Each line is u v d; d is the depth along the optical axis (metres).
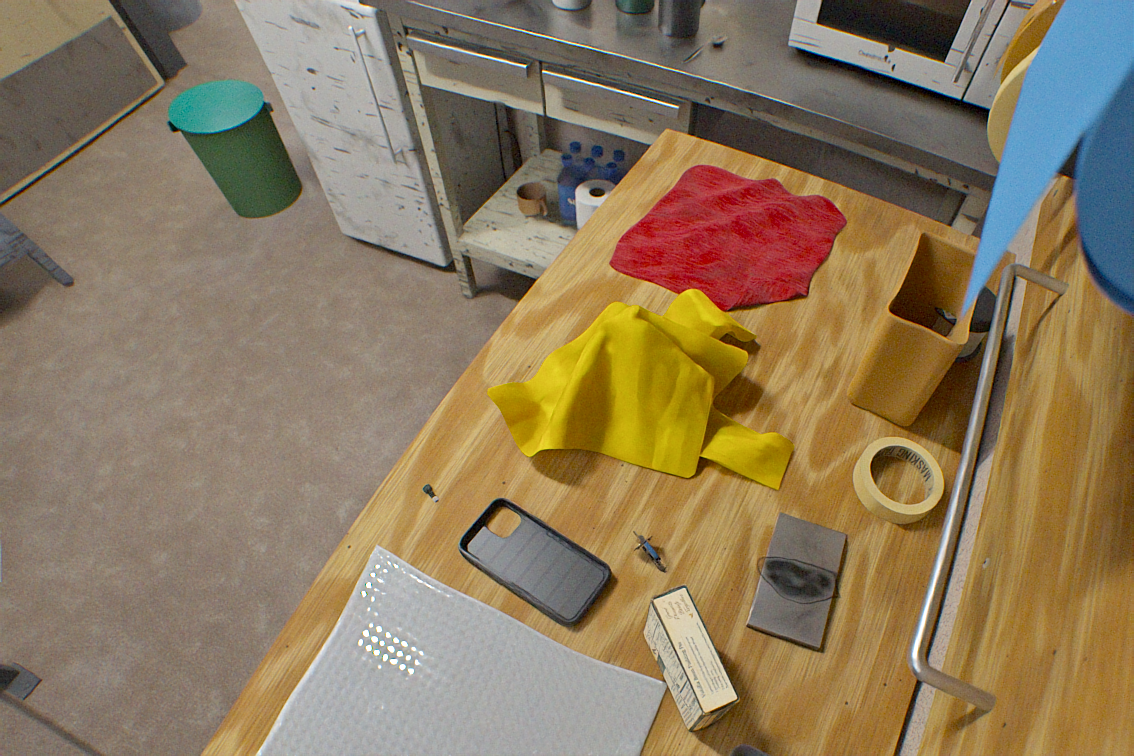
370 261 2.021
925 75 1.001
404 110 1.464
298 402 1.773
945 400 0.736
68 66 2.137
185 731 1.378
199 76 2.482
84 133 2.230
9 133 2.050
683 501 0.663
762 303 0.781
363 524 0.638
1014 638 0.392
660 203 0.859
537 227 1.753
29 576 1.515
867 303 0.796
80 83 2.178
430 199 1.722
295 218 2.111
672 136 0.934
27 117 2.078
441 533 0.637
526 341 0.744
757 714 0.577
